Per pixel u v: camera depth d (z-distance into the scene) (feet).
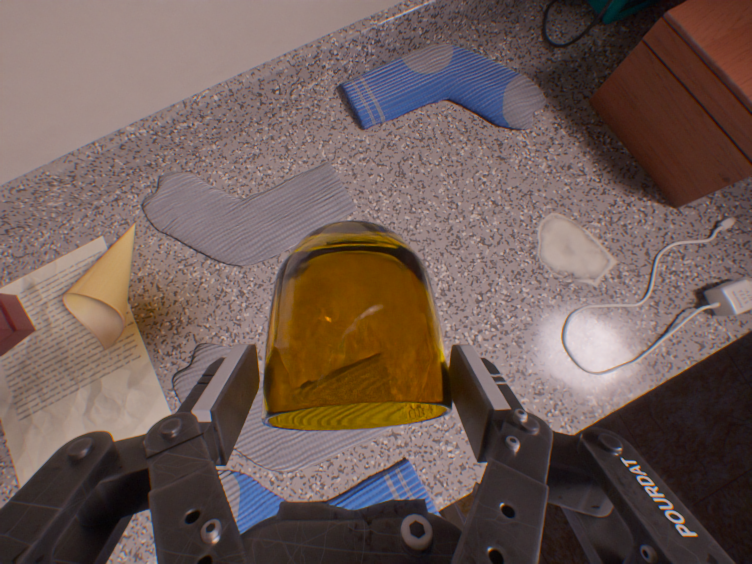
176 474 0.224
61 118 1.184
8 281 1.424
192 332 1.358
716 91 1.068
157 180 1.495
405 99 1.497
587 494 0.257
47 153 1.277
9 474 1.271
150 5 1.007
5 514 0.194
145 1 0.992
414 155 1.480
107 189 1.461
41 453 1.282
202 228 1.402
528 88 1.489
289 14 1.237
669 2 1.602
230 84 1.313
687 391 4.000
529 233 1.396
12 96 1.047
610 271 1.355
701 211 1.393
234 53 1.275
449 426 1.260
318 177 1.428
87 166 1.306
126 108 1.269
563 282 1.352
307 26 1.315
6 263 1.440
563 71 1.542
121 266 1.329
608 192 1.421
